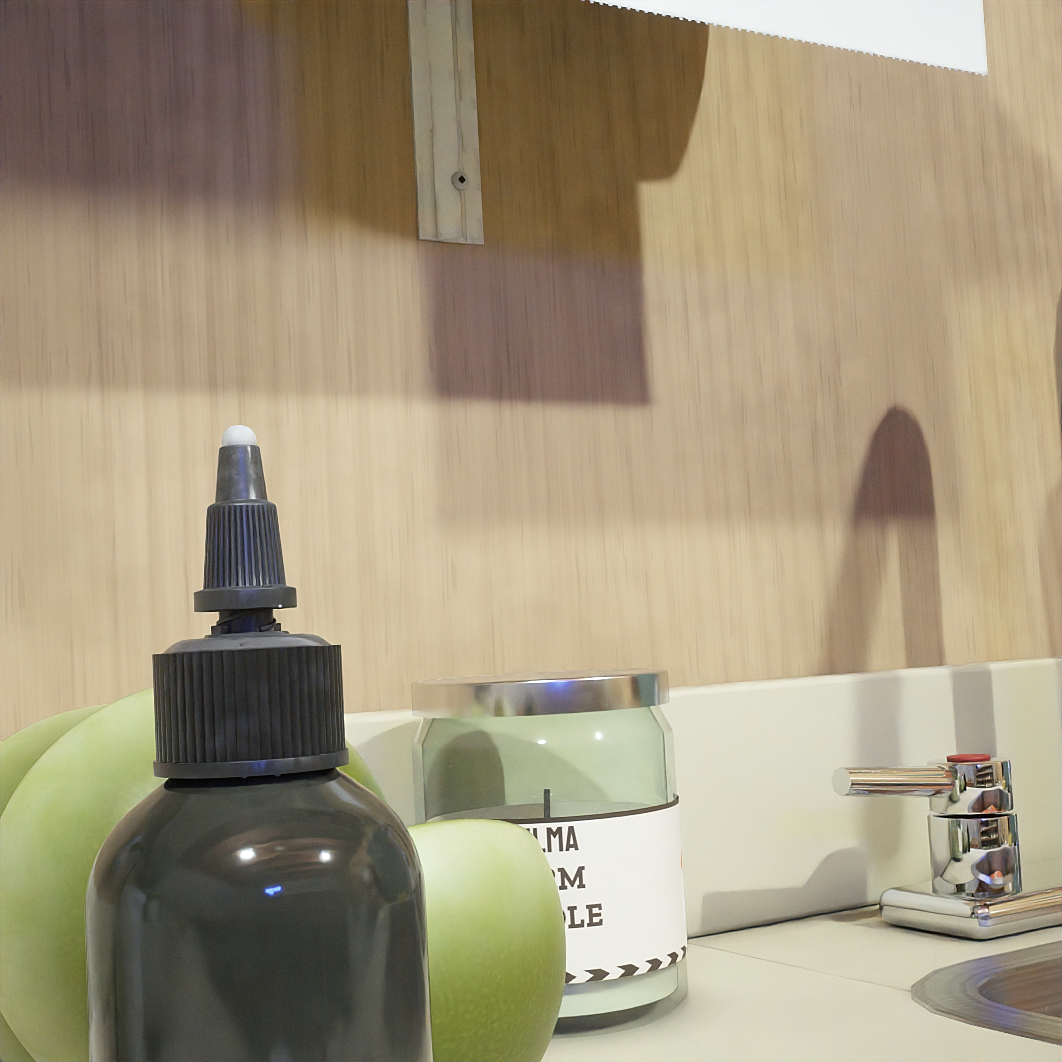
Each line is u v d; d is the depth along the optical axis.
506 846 0.323
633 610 0.621
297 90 0.564
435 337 0.585
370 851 0.225
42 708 0.502
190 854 0.218
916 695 0.667
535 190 0.612
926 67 0.727
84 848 0.342
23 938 0.343
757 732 0.622
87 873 0.340
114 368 0.522
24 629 0.501
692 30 0.658
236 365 0.544
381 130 0.580
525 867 0.325
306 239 0.561
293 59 0.564
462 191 0.590
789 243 0.677
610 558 0.617
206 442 0.536
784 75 0.682
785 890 0.623
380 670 0.563
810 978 0.526
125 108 0.531
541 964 0.321
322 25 0.571
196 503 0.533
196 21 0.546
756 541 0.655
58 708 0.504
